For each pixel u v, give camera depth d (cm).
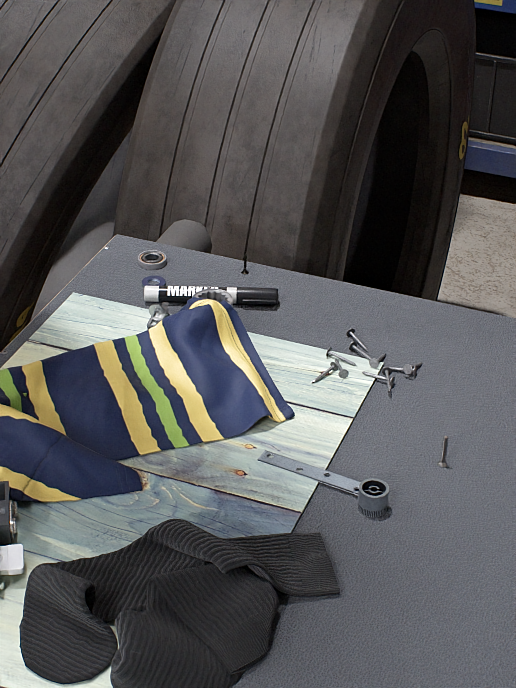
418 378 130.6
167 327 129.5
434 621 103.6
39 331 135.5
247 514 113.1
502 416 125.7
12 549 106.3
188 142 177.6
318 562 107.7
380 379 130.3
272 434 122.3
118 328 136.3
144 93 181.1
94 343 133.9
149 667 95.2
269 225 174.4
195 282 144.6
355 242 271.7
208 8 182.3
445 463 119.4
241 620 100.7
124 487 115.3
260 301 139.7
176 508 113.5
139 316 138.2
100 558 107.6
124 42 189.8
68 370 126.8
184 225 160.2
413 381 130.1
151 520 112.2
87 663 98.3
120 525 111.6
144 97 180.8
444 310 140.9
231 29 180.1
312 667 99.4
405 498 115.6
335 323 138.4
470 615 104.2
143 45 190.7
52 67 187.9
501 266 313.2
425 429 123.8
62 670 97.7
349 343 135.4
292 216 173.4
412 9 190.9
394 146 266.5
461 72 237.7
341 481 116.5
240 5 181.6
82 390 124.2
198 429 122.0
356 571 108.0
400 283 248.4
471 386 129.6
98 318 137.8
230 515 112.9
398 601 105.3
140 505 113.7
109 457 118.7
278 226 174.1
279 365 131.4
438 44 221.3
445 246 257.4
